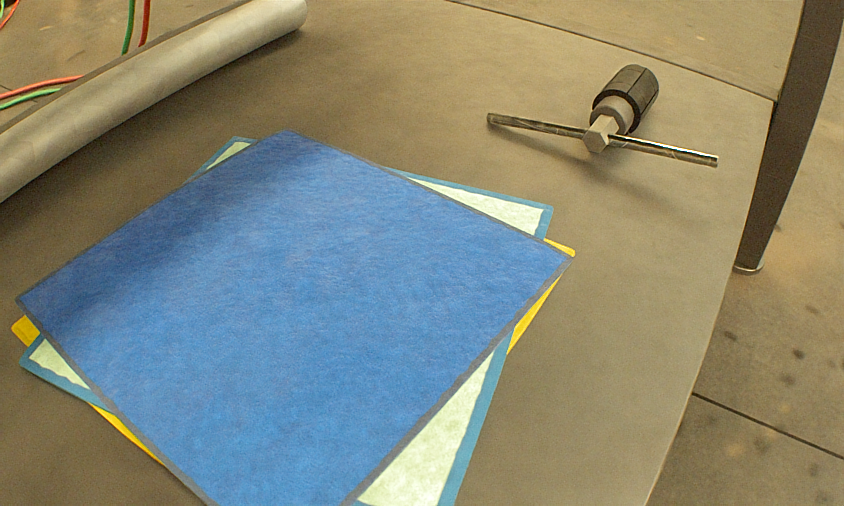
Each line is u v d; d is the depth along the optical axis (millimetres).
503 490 304
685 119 594
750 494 551
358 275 407
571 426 333
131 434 314
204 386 337
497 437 327
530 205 473
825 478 557
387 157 517
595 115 533
